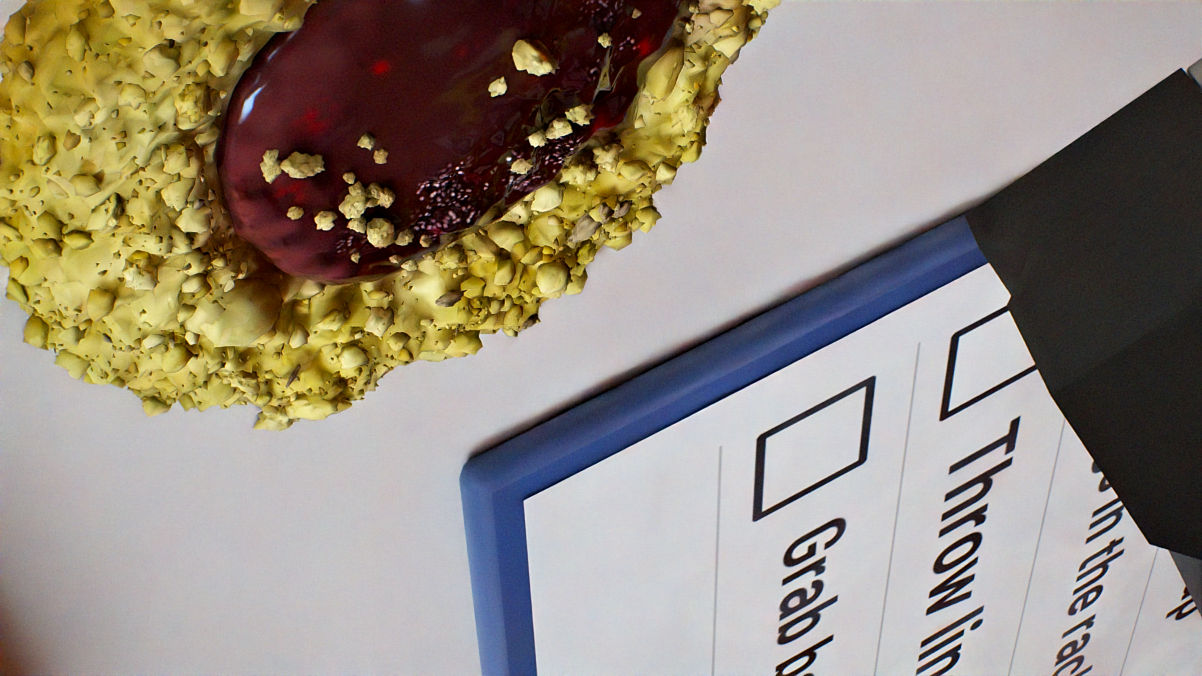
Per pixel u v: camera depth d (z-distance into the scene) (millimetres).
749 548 249
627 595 242
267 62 146
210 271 158
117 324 157
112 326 158
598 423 219
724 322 226
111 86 142
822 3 202
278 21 142
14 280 157
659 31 163
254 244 158
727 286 222
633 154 173
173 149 145
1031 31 222
